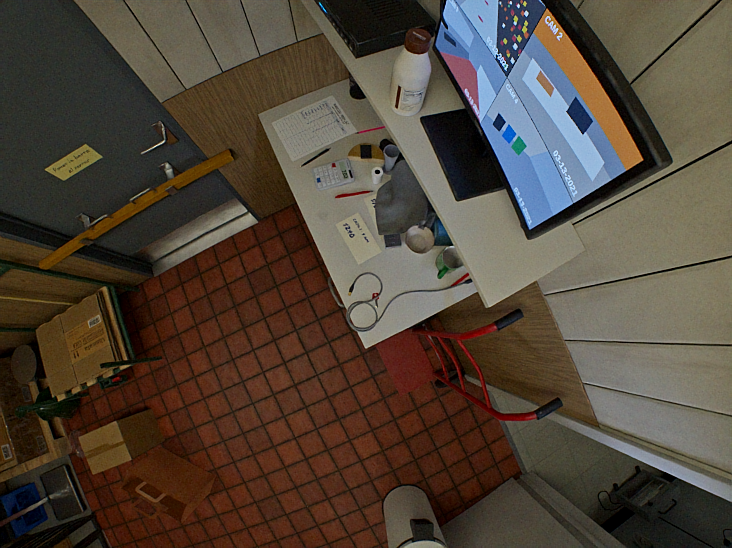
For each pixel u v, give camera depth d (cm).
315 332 196.0
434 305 103.6
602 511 175.0
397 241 103.9
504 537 136.6
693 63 24.3
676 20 23.6
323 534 173.8
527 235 47.0
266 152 142.8
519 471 181.5
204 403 187.1
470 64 44.2
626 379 56.4
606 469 180.5
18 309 138.9
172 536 169.8
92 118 84.0
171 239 186.7
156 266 201.1
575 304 65.9
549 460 182.5
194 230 192.3
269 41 85.9
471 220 56.1
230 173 143.9
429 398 189.9
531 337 93.1
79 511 164.3
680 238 35.2
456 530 163.0
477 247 55.3
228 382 189.8
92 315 159.7
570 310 68.6
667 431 48.2
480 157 57.1
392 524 144.9
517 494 161.8
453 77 51.1
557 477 180.2
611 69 23.1
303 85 112.2
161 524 171.1
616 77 22.9
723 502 131.3
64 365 154.1
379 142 113.2
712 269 31.9
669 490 148.0
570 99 28.7
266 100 110.8
